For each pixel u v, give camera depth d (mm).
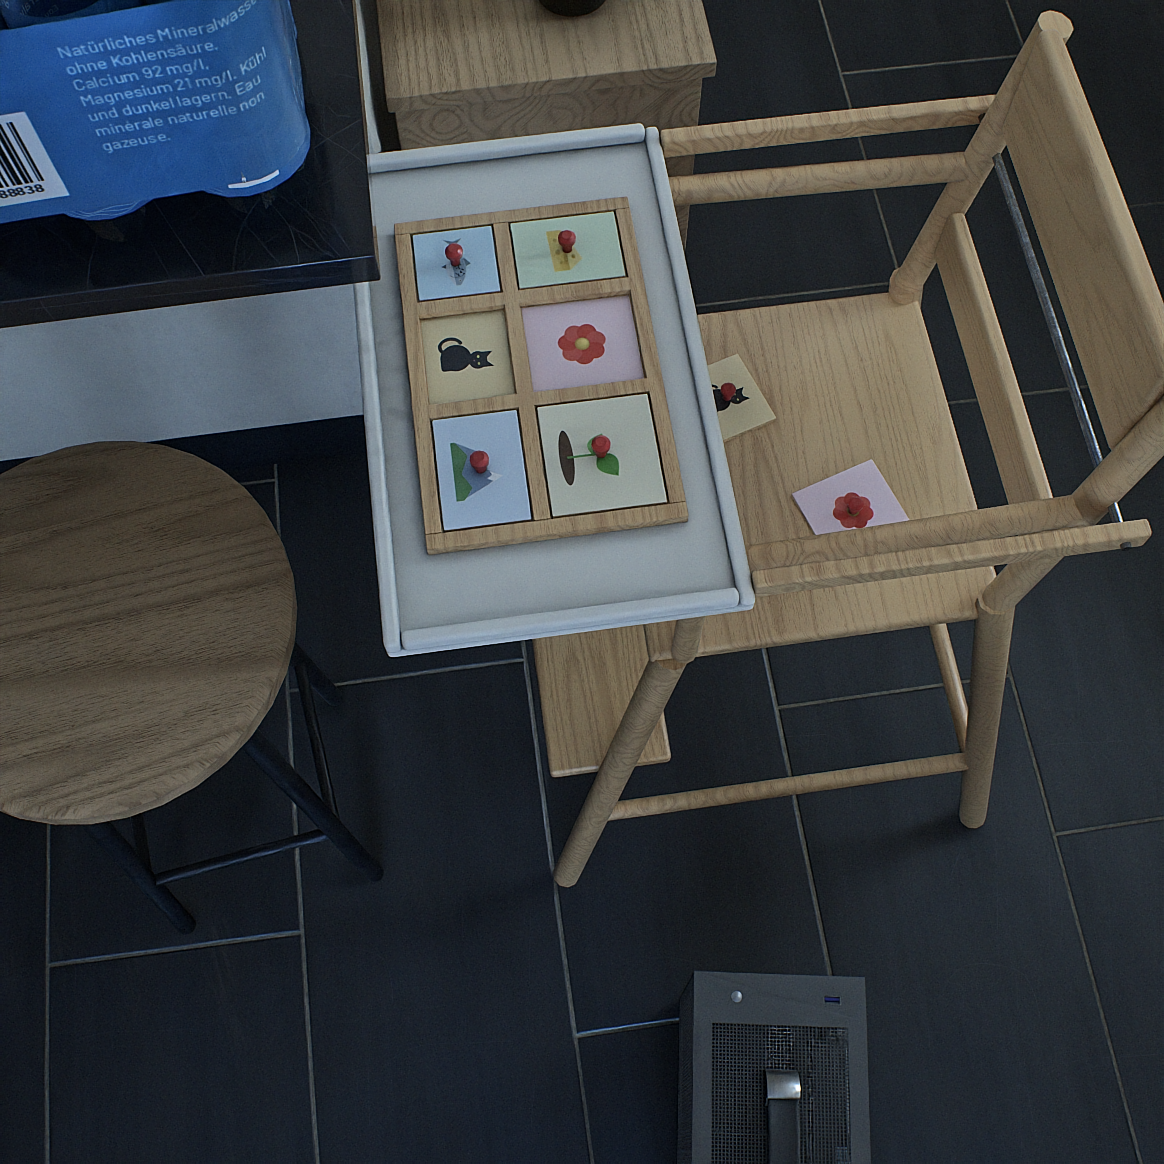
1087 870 1643
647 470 989
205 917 1628
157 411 1654
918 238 1231
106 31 736
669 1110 1538
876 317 1297
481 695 1737
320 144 954
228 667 1075
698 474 999
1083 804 1675
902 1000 1584
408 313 1044
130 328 1494
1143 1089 1542
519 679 1745
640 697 1223
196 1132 1531
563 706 1411
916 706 1727
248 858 1459
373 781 1693
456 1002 1587
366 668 1752
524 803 1681
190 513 1129
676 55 1348
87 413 1636
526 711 1728
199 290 923
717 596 945
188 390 1622
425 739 1714
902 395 1263
